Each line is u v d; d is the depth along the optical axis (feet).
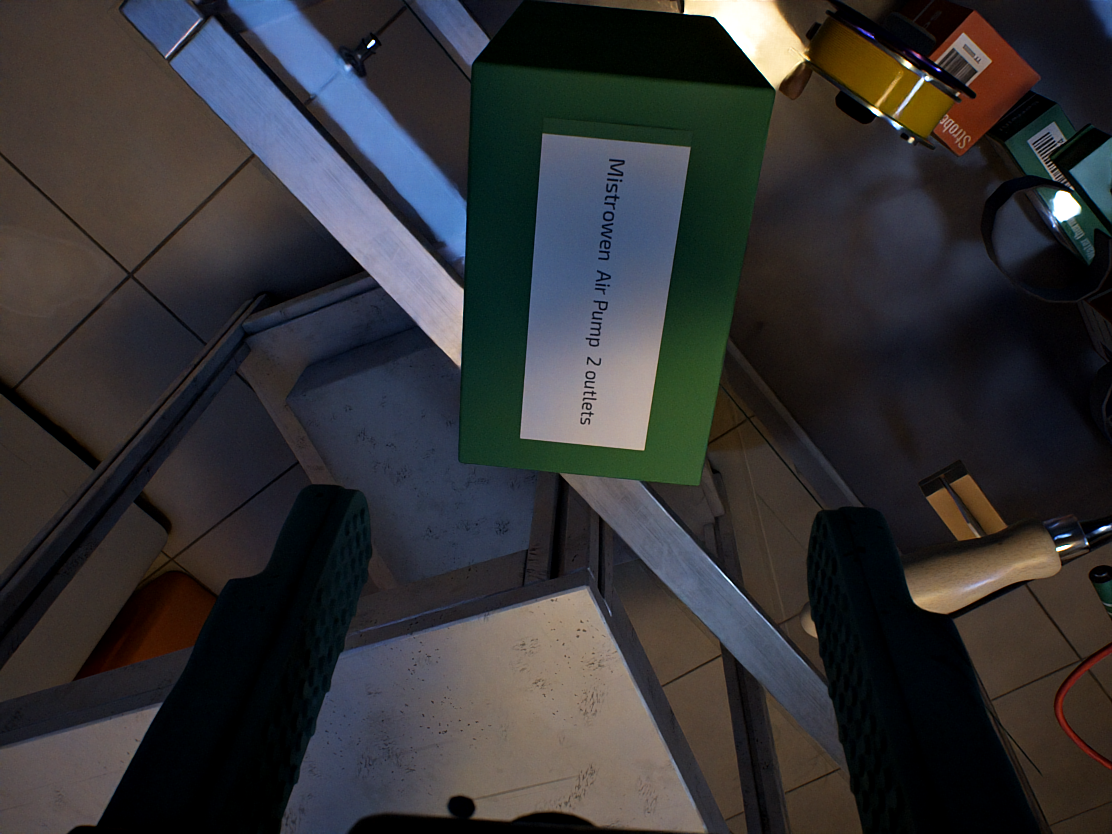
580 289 0.771
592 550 1.741
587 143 0.712
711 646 5.699
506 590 1.726
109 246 4.634
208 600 5.676
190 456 5.238
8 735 1.975
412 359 3.915
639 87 0.690
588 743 1.825
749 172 0.716
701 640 5.680
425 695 1.788
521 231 0.751
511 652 1.718
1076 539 1.329
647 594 5.526
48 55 4.191
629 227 0.742
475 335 0.800
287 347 4.298
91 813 2.034
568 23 0.922
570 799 1.911
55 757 1.948
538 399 0.826
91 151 4.399
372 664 1.755
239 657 0.419
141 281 4.719
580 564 1.690
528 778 1.887
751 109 0.693
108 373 5.002
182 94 4.240
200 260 4.642
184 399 3.713
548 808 1.930
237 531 5.486
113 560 4.914
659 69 0.719
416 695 1.789
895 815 0.372
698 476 0.857
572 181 0.727
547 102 0.699
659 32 0.916
